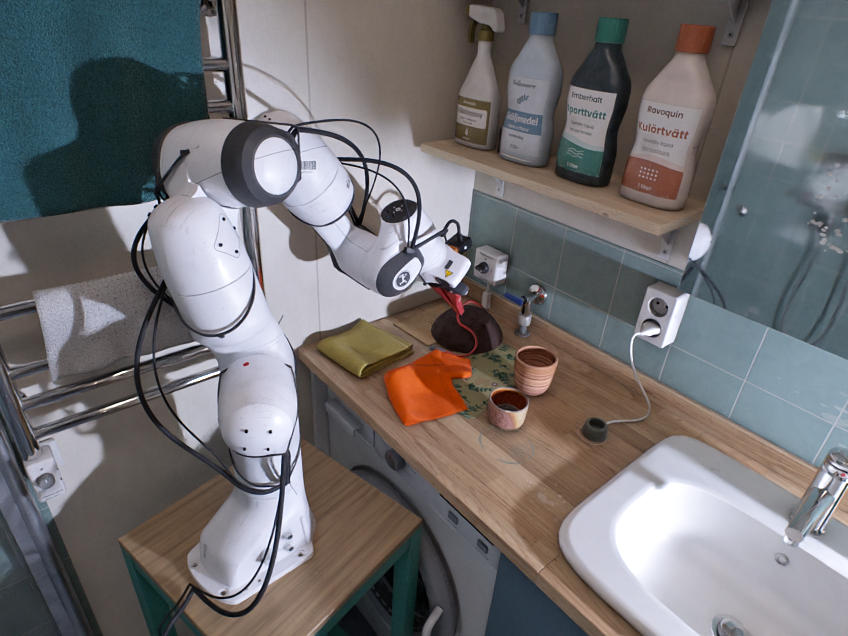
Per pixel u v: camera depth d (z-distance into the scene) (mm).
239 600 886
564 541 827
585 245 1196
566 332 1301
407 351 1262
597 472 977
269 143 652
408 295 1426
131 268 949
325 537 1004
